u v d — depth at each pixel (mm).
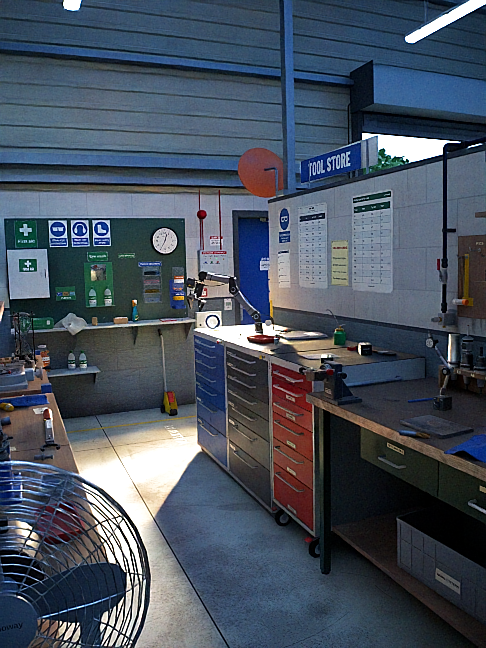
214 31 5901
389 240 3188
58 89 5369
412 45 6862
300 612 2412
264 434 3309
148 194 5768
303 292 4189
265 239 6497
